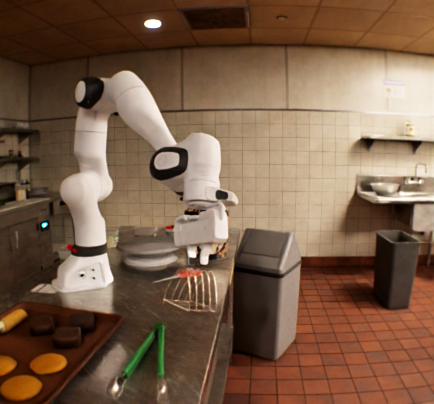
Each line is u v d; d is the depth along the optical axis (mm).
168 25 3365
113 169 4476
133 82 1021
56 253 4029
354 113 3998
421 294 3198
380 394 1797
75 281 1194
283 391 1945
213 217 811
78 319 894
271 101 4115
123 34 3571
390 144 3982
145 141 4376
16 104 4238
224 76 4149
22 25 2947
